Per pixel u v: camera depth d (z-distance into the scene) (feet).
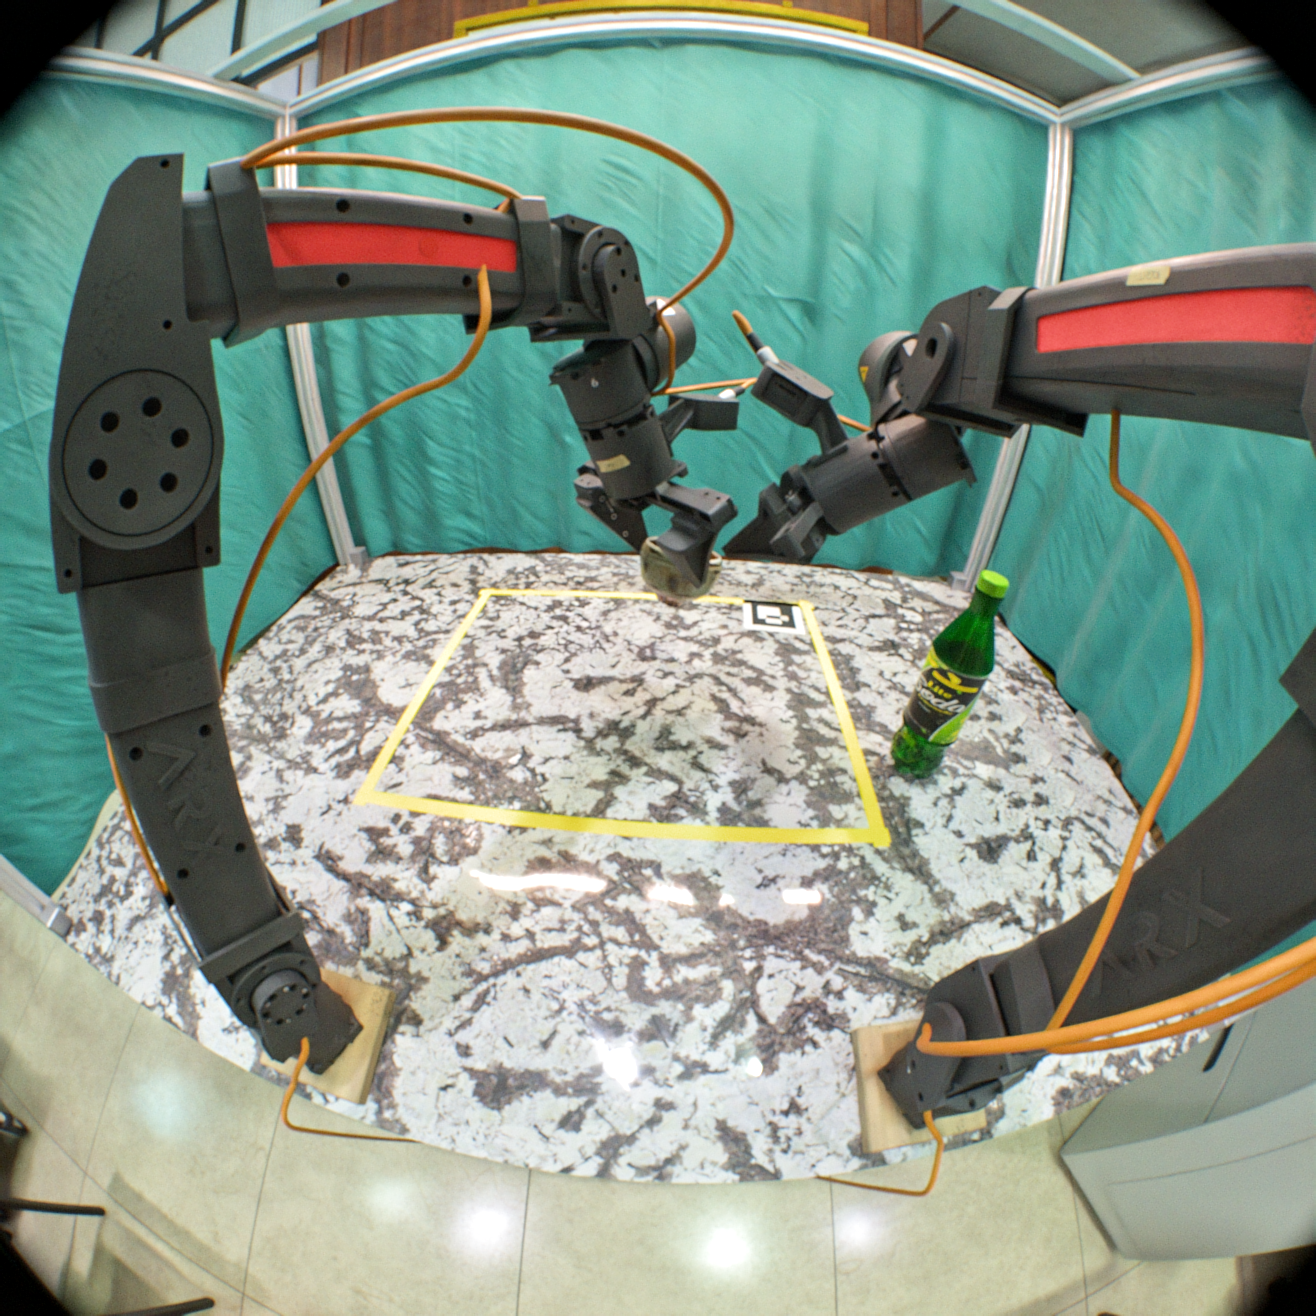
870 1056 0.829
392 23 1.329
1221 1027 0.598
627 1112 0.786
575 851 1.317
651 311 0.863
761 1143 0.728
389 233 0.388
